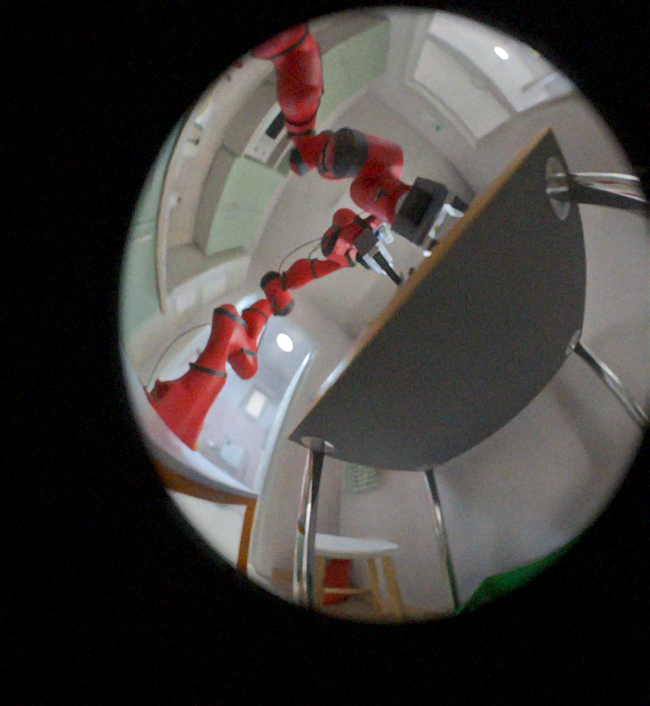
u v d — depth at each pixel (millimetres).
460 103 1080
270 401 2177
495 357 202
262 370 2433
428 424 262
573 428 169
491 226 123
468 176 1473
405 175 1566
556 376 305
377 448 298
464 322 167
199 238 497
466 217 127
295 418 934
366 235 381
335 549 135
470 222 120
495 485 266
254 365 374
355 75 426
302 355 2551
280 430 852
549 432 235
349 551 139
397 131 1269
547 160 76
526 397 309
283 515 339
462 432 313
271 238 1671
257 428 1622
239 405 1596
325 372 1536
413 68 425
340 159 187
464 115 1200
